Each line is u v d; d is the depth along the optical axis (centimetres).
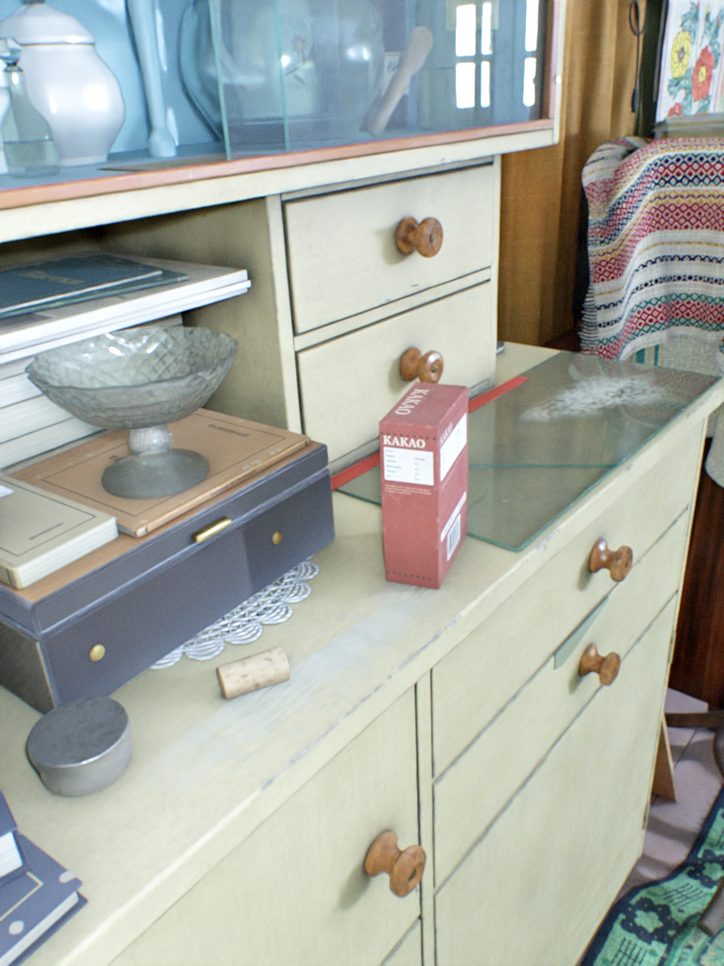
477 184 80.1
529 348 106.3
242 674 46.7
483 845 72.1
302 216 62.6
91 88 58.3
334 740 45.5
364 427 75.6
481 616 56.4
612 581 81.8
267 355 66.1
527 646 68.4
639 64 163.5
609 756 97.7
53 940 34.4
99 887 36.6
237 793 41.1
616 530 78.8
